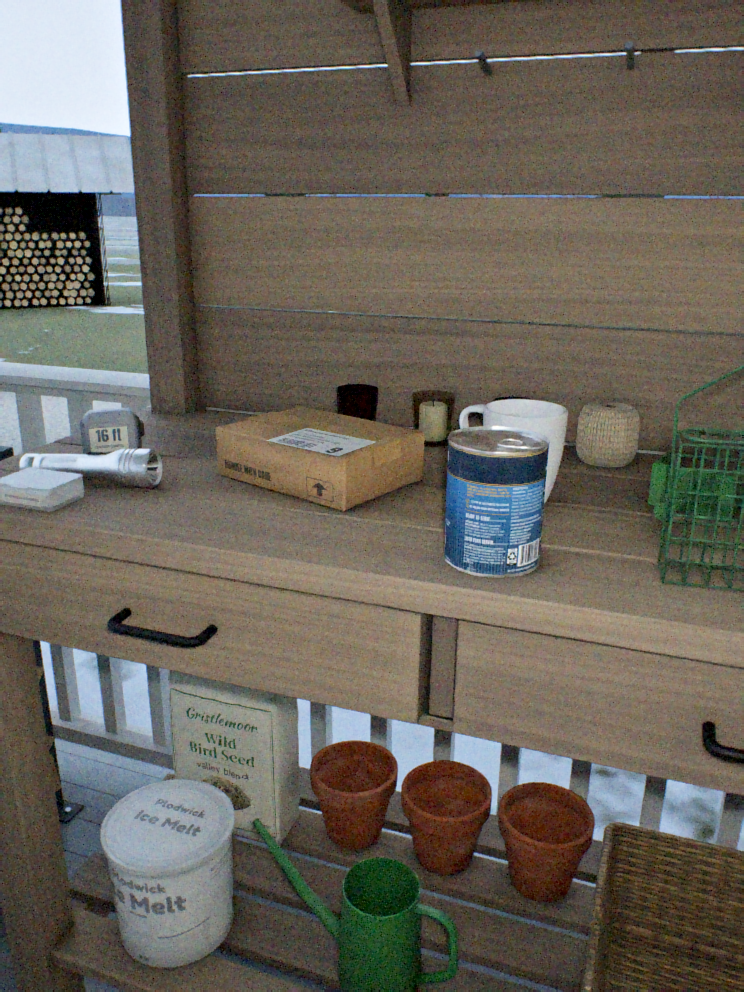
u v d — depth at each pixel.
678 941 1.125
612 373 1.071
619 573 0.720
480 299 1.101
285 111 1.114
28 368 1.514
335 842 1.305
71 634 0.875
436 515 0.855
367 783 1.361
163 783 1.182
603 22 0.952
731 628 0.626
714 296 1.001
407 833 1.355
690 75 0.938
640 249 1.013
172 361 1.249
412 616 0.721
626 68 0.958
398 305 1.142
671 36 0.933
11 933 1.110
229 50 1.114
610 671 0.672
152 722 1.677
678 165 0.971
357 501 0.875
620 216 1.010
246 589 0.775
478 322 1.111
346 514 0.855
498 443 0.705
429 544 0.779
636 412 1.011
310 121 1.106
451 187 1.069
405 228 1.106
